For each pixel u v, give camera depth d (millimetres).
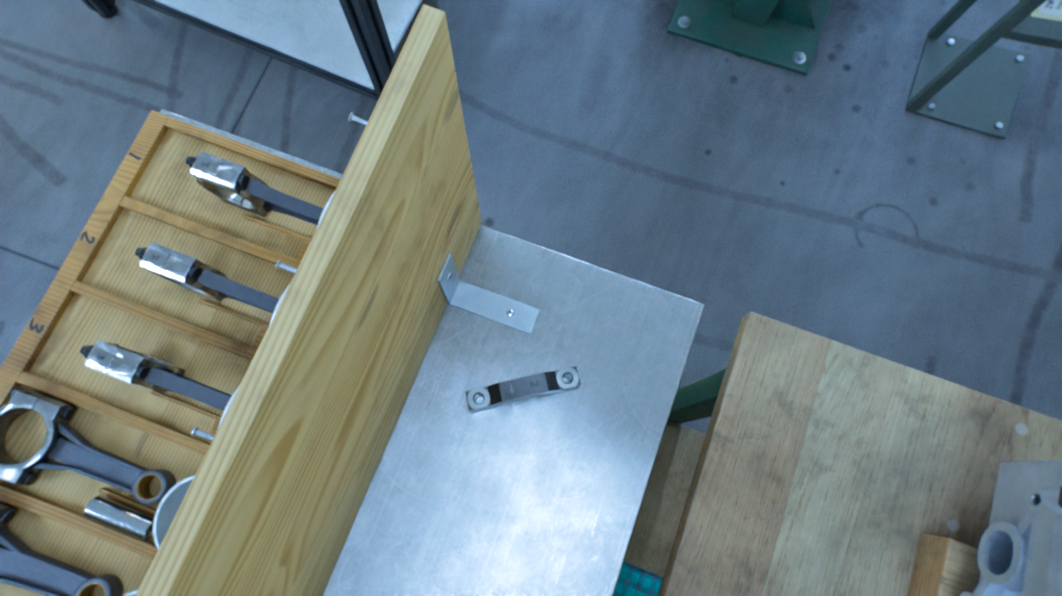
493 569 674
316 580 620
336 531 625
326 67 1510
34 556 654
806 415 678
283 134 1731
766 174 1688
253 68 1778
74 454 678
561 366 723
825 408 680
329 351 426
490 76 1766
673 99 1742
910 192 1671
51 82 1774
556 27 1798
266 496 413
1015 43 1765
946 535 650
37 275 1647
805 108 1731
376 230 428
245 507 387
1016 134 1705
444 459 701
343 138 1727
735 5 1775
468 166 606
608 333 731
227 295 702
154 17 1819
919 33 1778
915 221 1653
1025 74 1744
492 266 752
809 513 655
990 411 677
